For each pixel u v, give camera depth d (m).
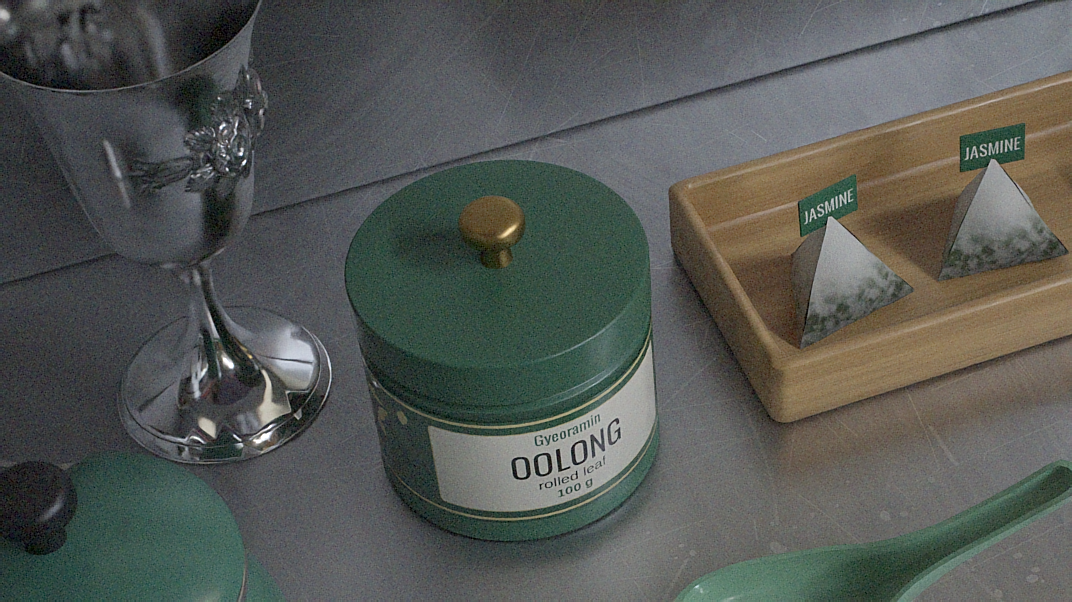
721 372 0.766
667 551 0.713
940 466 0.734
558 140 0.850
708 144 0.846
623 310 0.668
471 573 0.709
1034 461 0.735
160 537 0.562
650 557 0.712
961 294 0.780
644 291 0.680
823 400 0.745
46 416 0.760
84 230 0.799
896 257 0.793
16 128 0.757
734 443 0.744
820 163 0.802
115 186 0.656
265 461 0.744
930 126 0.810
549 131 0.849
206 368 0.743
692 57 0.850
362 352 0.693
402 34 0.790
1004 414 0.749
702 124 0.854
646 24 0.830
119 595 0.549
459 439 0.681
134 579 0.552
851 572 0.694
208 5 0.678
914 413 0.751
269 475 0.739
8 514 0.538
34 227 0.790
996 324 0.751
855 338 0.733
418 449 0.695
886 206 0.811
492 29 0.804
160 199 0.661
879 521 0.719
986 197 0.771
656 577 0.706
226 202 0.678
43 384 0.770
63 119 0.631
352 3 0.773
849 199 0.749
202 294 0.726
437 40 0.798
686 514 0.723
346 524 0.724
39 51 0.669
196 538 0.564
